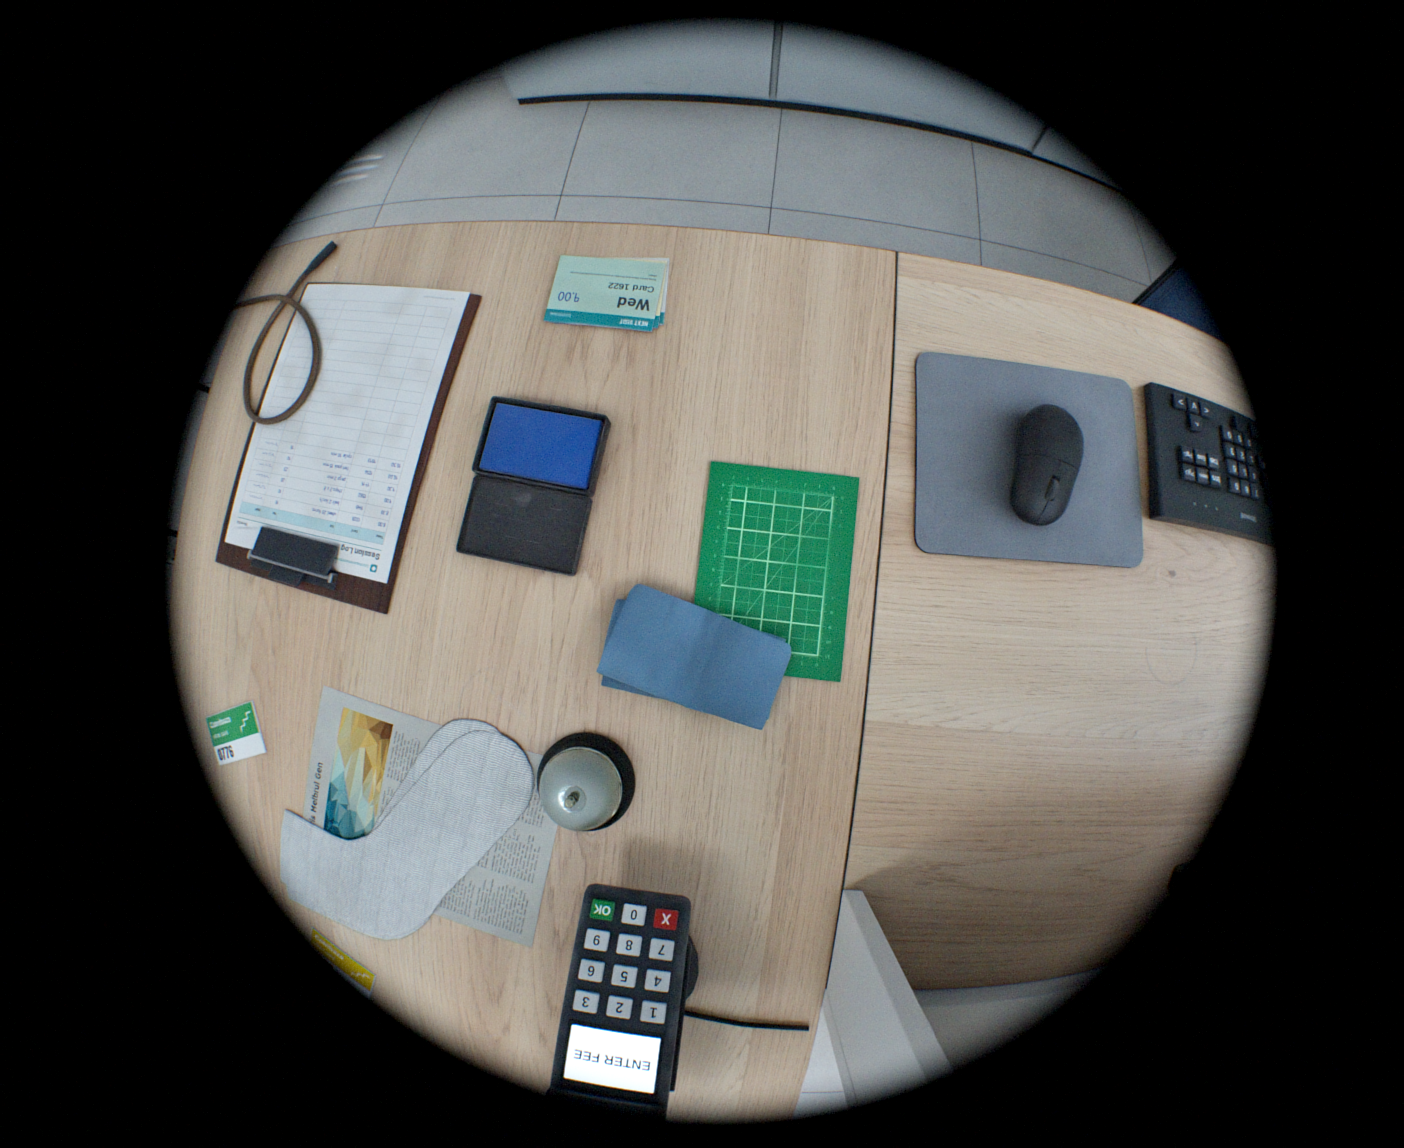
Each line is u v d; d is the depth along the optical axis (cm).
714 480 42.2
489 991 38.6
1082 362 43.3
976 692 40.7
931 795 40.0
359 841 39.2
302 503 42.1
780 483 42.1
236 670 41.3
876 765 40.3
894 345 43.5
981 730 40.4
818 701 40.8
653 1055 28.2
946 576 41.6
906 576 41.6
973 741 40.4
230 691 41.1
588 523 42.2
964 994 37.6
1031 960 38.4
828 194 125.0
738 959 38.9
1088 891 39.0
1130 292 122.4
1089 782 39.9
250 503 42.2
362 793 40.2
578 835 39.9
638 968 31.7
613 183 125.8
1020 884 39.2
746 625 41.1
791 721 40.7
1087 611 41.2
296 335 43.7
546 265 44.5
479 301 44.0
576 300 43.8
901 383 43.2
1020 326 43.7
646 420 43.0
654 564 41.9
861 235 123.7
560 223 44.9
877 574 41.7
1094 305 43.9
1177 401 41.0
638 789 40.2
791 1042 38.0
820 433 42.8
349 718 40.8
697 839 39.8
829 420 42.9
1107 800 39.7
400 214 126.0
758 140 126.9
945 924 38.9
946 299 43.9
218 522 42.6
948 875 39.4
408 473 42.2
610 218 124.7
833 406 43.0
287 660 41.3
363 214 126.4
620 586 41.7
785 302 43.9
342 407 42.9
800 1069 37.7
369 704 40.9
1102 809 39.6
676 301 44.0
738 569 41.5
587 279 44.0
